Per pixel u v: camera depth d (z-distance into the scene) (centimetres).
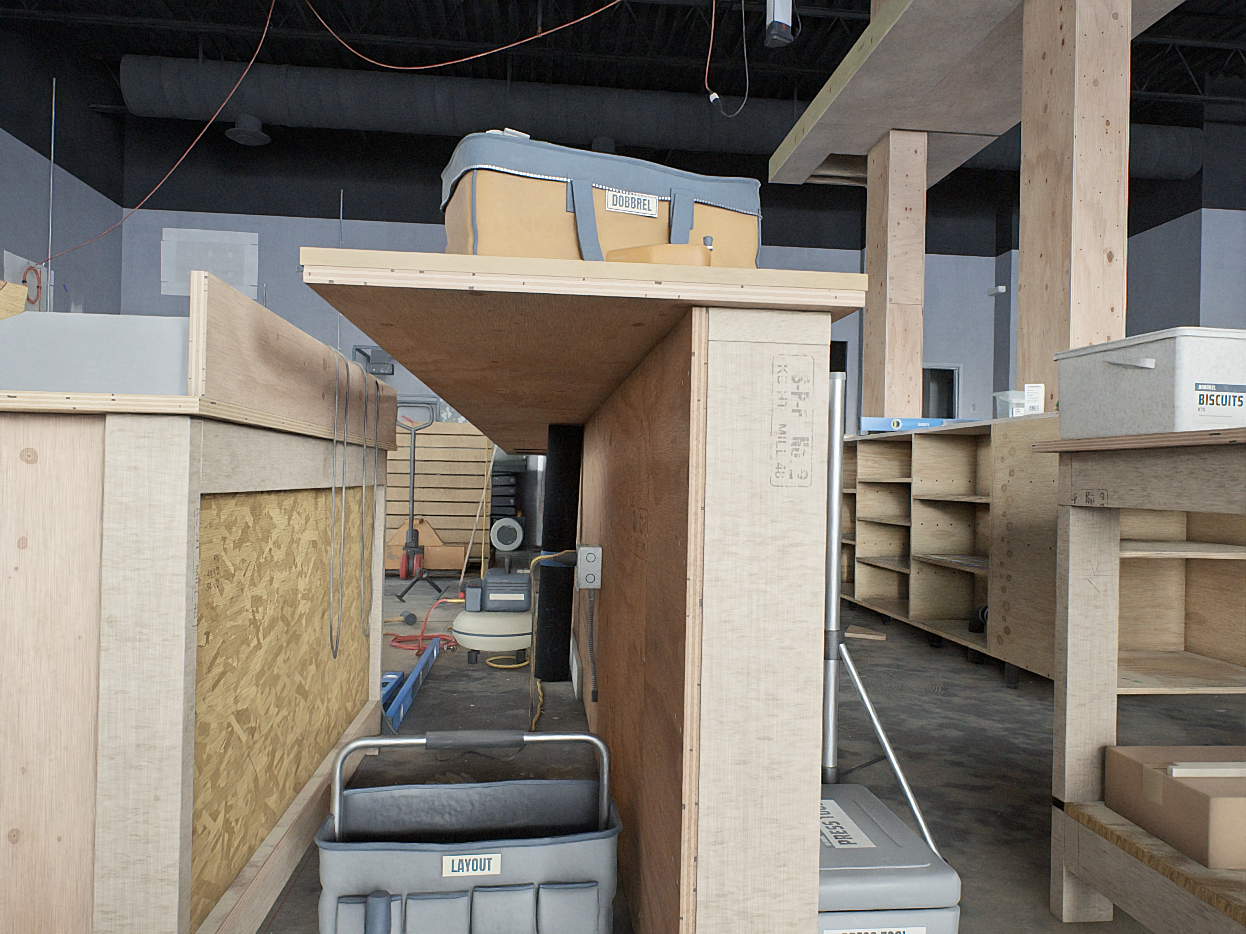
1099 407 138.0
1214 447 117.0
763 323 99.1
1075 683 148.1
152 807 98.5
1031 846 178.8
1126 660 311.8
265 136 722.1
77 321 103.9
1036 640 295.9
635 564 147.4
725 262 144.5
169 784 98.7
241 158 909.5
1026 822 191.6
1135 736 260.3
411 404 600.0
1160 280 875.8
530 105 727.8
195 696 109.7
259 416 117.5
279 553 144.6
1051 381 344.9
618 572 176.3
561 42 793.1
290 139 914.7
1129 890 131.5
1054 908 150.1
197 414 98.8
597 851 130.5
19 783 100.6
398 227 926.0
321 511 172.6
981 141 522.5
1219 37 752.3
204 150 905.6
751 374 98.8
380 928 113.7
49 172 761.3
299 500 156.2
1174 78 828.6
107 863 97.9
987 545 387.4
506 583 340.3
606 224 135.9
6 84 697.6
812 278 96.5
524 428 355.3
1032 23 364.0
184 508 98.9
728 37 770.1
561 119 733.8
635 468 150.6
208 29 673.0
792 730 99.1
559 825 151.9
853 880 132.2
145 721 98.4
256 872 128.7
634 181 136.9
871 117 491.4
